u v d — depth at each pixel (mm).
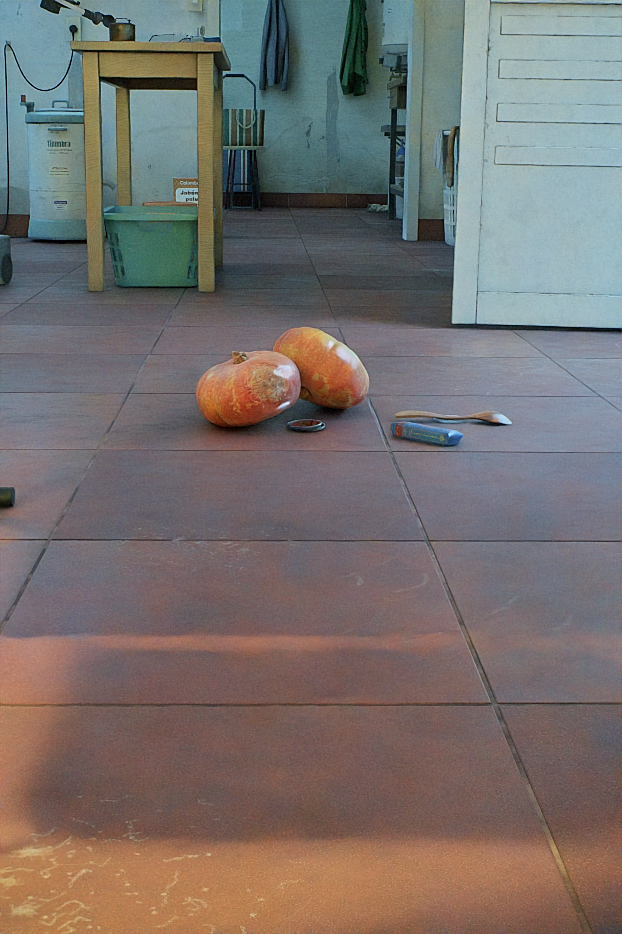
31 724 1000
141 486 1703
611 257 3175
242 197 9592
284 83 9255
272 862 812
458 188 3152
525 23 3048
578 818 871
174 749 963
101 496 1651
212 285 3947
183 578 1345
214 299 3777
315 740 981
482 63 3071
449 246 5966
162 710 1029
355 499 1656
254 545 1459
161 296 3835
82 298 3759
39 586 1313
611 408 2266
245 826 855
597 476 1790
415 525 1546
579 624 1230
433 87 6120
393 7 8823
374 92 9426
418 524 1554
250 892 779
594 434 2055
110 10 5976
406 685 1084
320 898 774
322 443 1965
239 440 1977
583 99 3084
